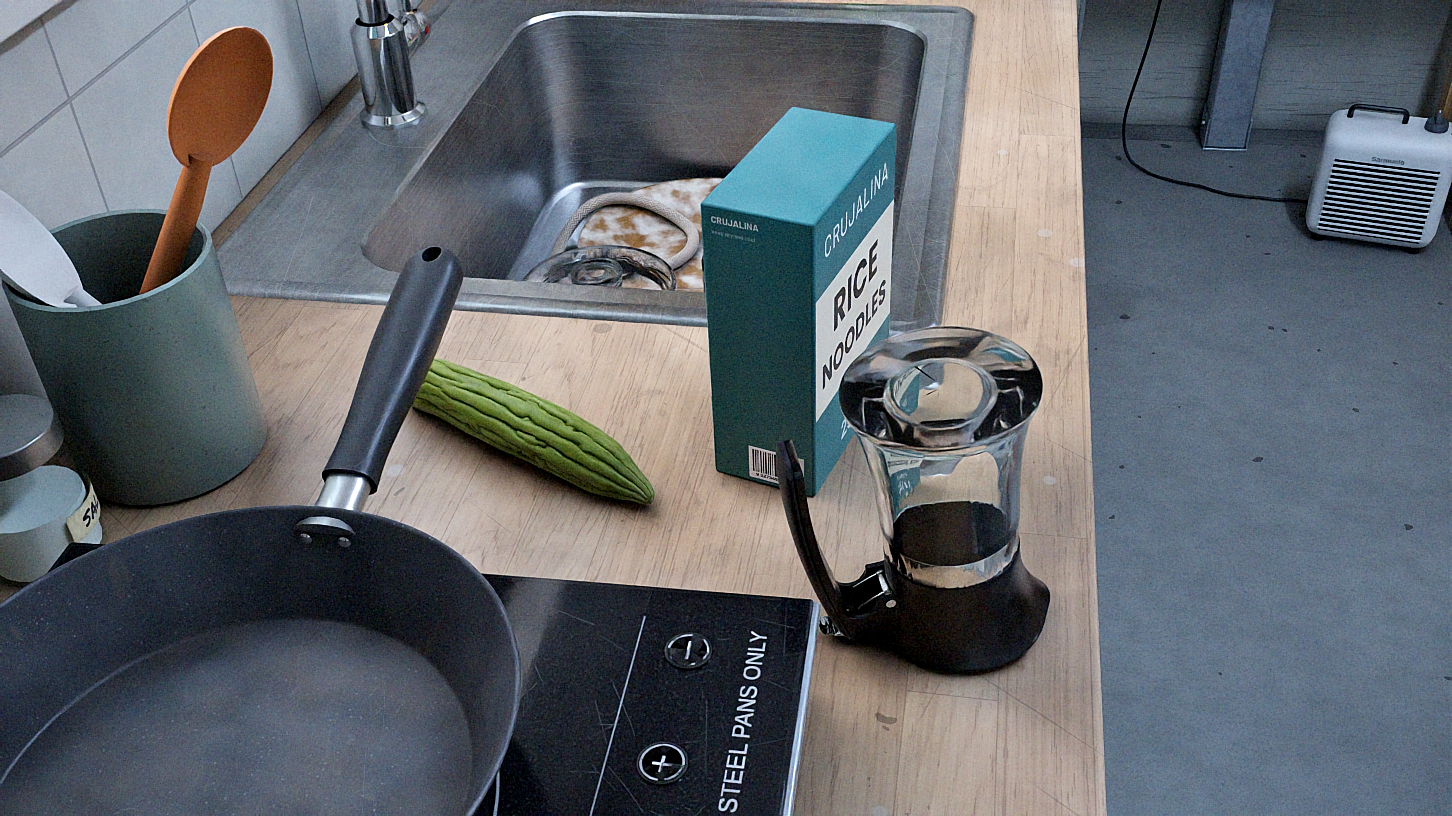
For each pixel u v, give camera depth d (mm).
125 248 806
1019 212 1013
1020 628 673
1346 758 1741
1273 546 2038
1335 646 1884
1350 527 2063
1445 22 2859
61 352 732
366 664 607
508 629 557
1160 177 2897
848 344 767
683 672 602
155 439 766
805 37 1313
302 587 627
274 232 1029
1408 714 1791
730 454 784
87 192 888
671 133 1389
